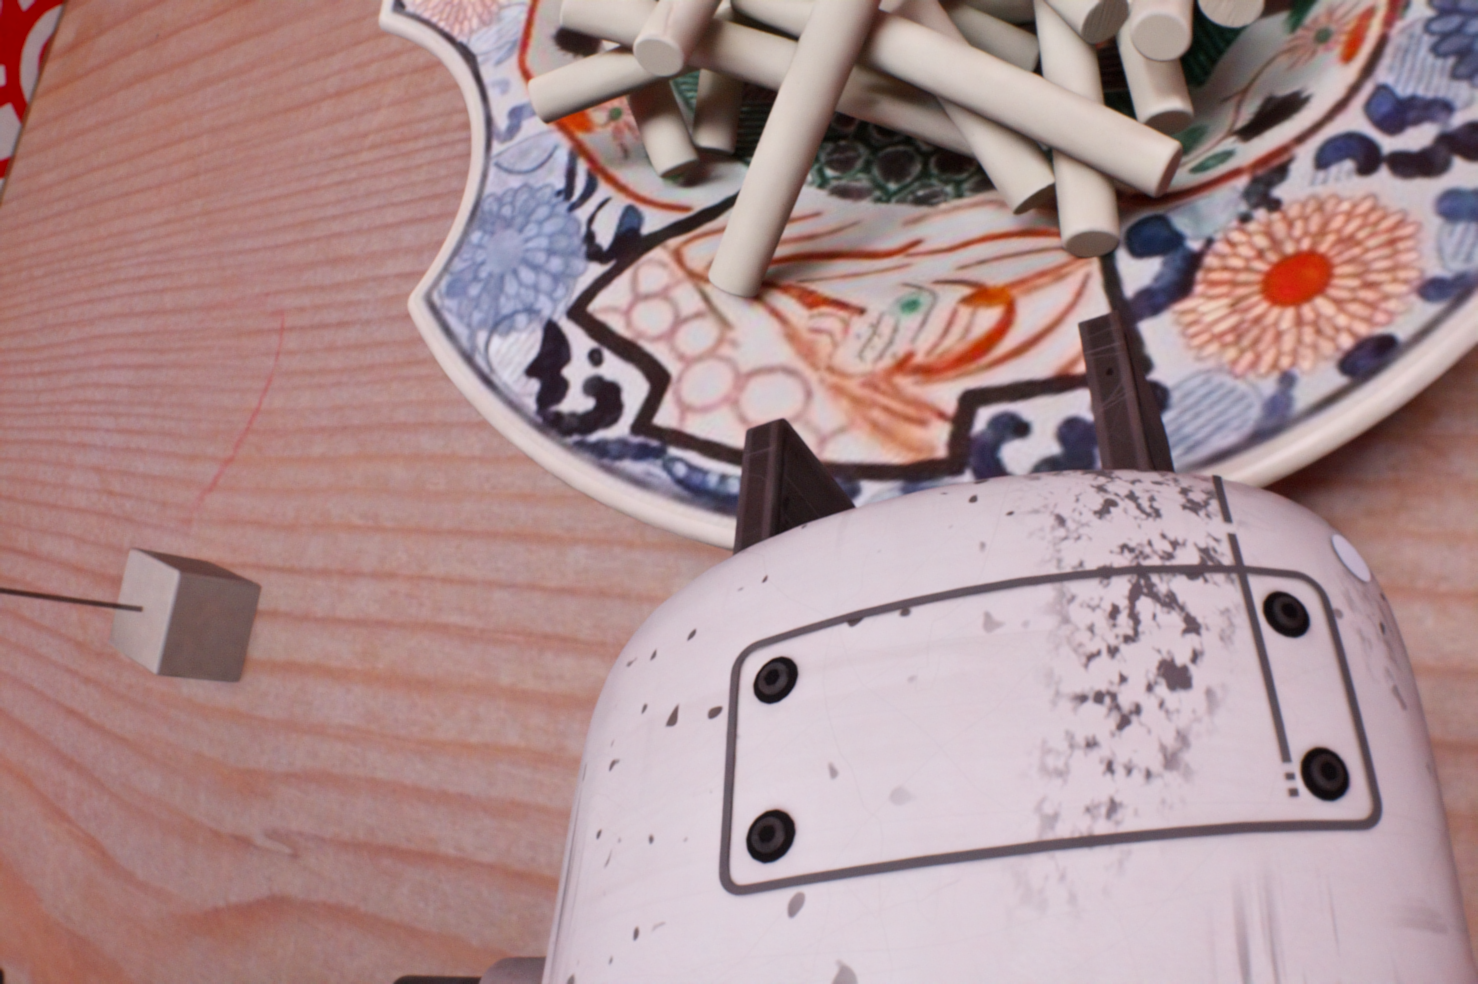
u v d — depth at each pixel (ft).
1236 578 0.221
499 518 0.858
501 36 0.764
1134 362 0.319
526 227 0.701
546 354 0.657
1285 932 0.172
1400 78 0.450
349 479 0.956
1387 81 0.454
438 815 0.832
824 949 0.197
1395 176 0.440
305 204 1.080
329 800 0.895
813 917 0.202
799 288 0.609
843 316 0.582
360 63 1.089
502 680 0.825
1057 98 0.490
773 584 0.266
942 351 0.545
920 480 0.521
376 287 0.991
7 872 1.171
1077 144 0.489
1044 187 0.533
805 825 0.217
